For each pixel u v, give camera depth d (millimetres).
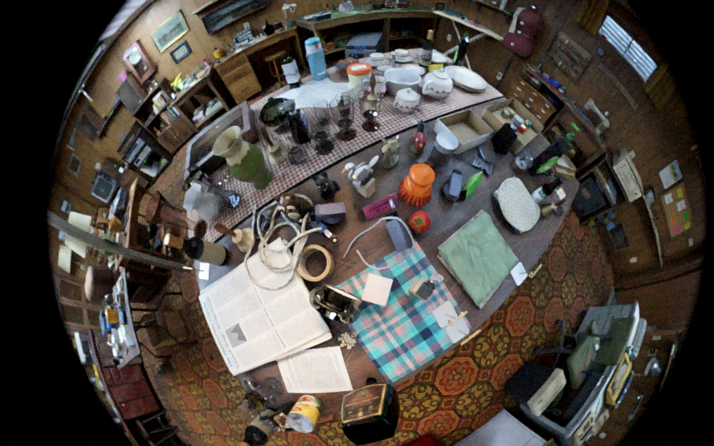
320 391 378
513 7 779
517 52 1061
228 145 422
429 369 985
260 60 1713
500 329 1056
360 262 510
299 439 714
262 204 565
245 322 416
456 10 1370
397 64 865
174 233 1262
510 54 1330
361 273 498
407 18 2077
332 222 510
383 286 436
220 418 650
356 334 439
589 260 1188
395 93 732
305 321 430
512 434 478
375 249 522
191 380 755
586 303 1033
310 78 817
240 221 547
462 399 877
